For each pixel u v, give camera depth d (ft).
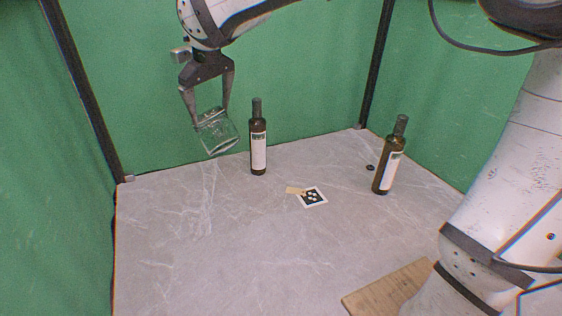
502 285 1.048
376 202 3.056
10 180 1.185
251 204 2.963
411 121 3.687
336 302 2.110
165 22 2.610
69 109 2.188
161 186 3.155
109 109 2.804
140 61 2.691
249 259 2.398
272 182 3.284
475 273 1.084
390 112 3.987
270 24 3.044
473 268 1.083
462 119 3.062
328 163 3.653
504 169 1.097
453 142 3.219
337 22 3.399
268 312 2.031
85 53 2.477
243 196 3.063
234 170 3.455
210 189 3.141
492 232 1.053
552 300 2.183
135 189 3.098
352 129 4.479
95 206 2.280
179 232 2.616
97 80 2.626
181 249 2.459
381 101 4.092
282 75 3.450
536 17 0.750
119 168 3.053
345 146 4.029
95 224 2.129
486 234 1.060
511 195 1.059
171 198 2.997
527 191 1.027
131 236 2.558
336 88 3.970
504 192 1.079
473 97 2.902
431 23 3.120
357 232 2.691
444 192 3.239
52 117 1.839
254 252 2.459
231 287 2.181
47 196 1.490
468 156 3.076
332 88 3.930
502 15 0.796
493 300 1.373
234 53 3.046
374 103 4.225
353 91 4.123
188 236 2.581
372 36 3.754
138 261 2.344
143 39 2.614
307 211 2.904
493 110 2.741
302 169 3.521
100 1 2.323
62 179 1.724
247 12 1.192
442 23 3.009
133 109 2.904
